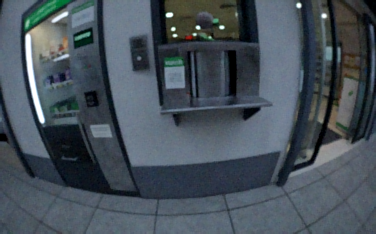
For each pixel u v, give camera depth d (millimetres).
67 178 1117
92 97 802
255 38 710
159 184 1072
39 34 792
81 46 701
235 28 6432
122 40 712
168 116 877
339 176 858
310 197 827
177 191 1105
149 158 989
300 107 830
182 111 625
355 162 876
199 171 1024
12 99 789
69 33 664
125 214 969
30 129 911
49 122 1037
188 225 882
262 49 736
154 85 810
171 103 726
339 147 1267
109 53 734
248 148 976
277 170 1084
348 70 2524
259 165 1029
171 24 5471
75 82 783
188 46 666
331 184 831
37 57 835
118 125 889
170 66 700
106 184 1107
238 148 973
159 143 944
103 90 811
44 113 974
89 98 803
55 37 1036
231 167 1020
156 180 1055
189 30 6930
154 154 977
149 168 1009
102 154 982
